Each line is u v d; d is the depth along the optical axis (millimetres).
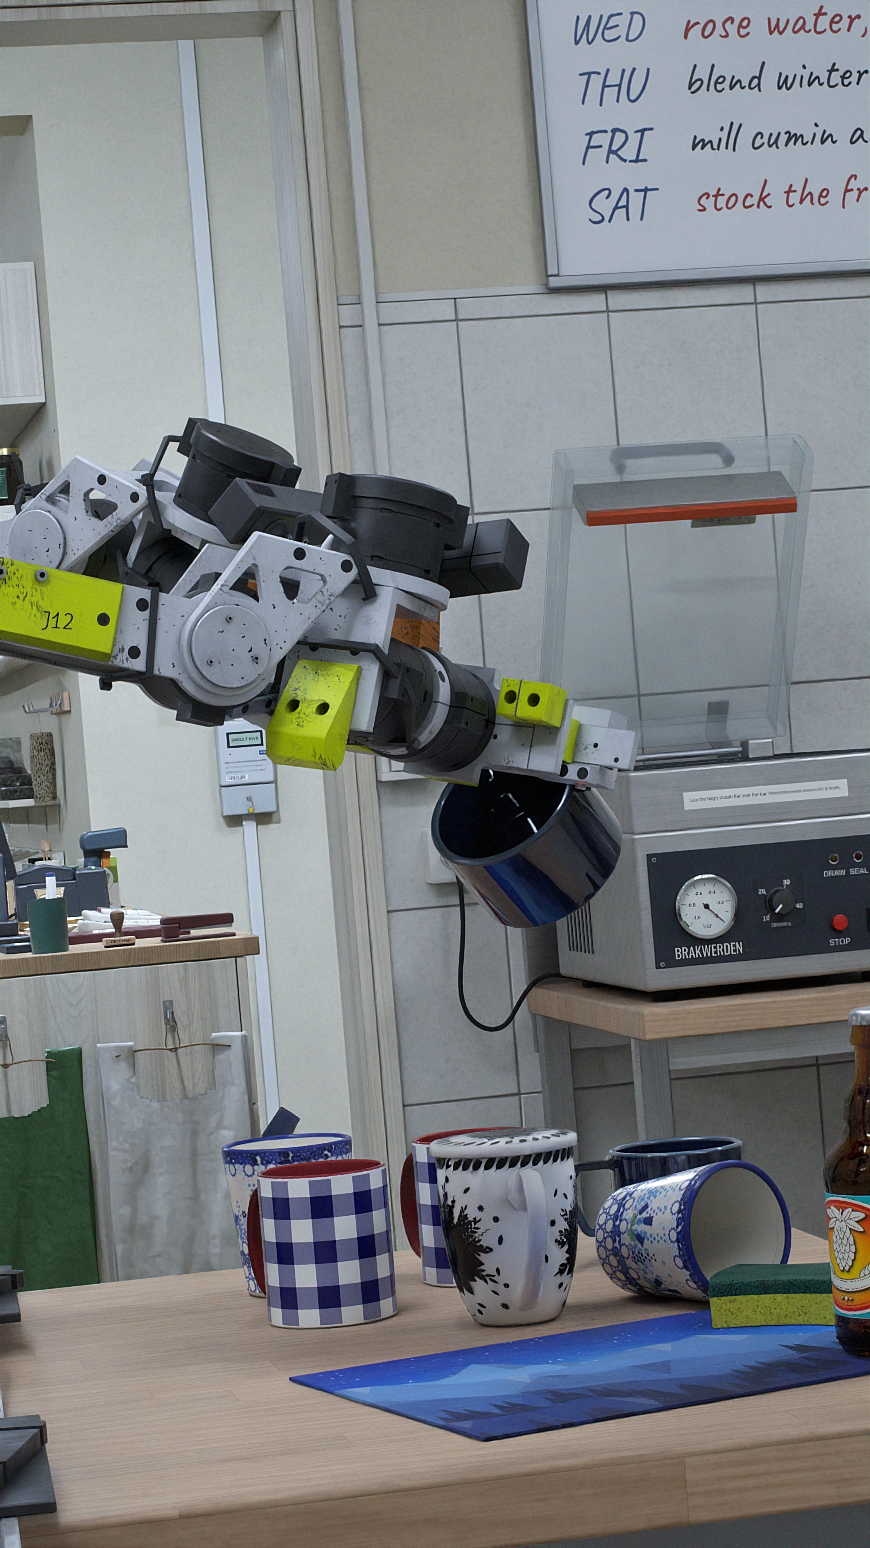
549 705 1876
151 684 1812
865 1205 1939
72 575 1745
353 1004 4681
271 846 9000
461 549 1876
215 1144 6220
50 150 8907
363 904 4622
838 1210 1952
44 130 8904
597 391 4694
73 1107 6164
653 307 4710
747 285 4736
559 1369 1992
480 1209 2151
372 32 4639
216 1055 6222
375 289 4637
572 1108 4610
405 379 4643
